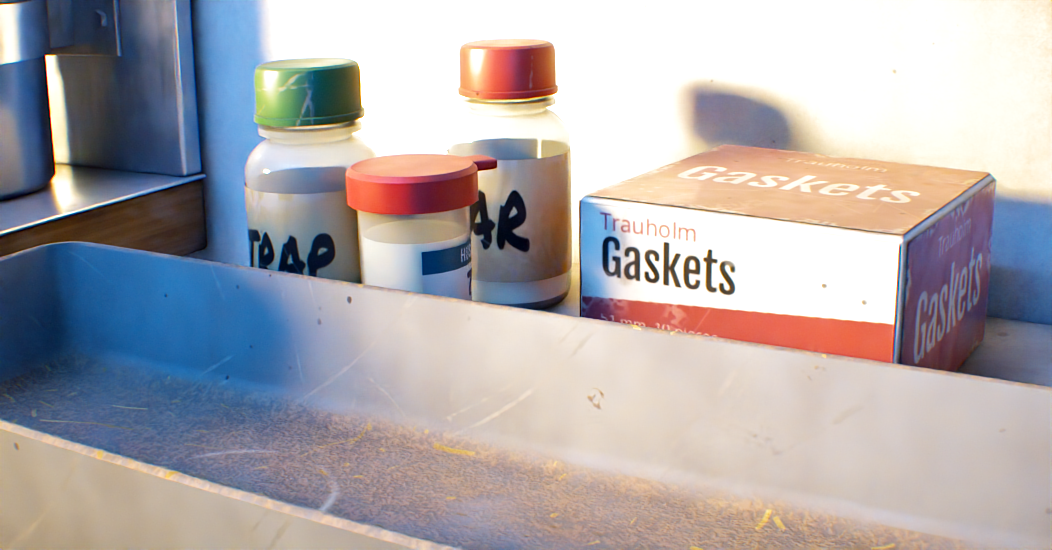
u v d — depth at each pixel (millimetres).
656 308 361
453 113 524
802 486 287
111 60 590
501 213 434
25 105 546
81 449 237
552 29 493
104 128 603
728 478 295
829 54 443
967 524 269
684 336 296
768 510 288
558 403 314
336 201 387
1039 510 261
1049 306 427
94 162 612
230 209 597
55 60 610
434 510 295
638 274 362
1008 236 428
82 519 244
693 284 353
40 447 242
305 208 385
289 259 390
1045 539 261
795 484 287
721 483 295
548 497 300
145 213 565
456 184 351
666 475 301
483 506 296
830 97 447
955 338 373
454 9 512
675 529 283
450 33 516
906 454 274
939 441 270
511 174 430
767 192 367
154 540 234
